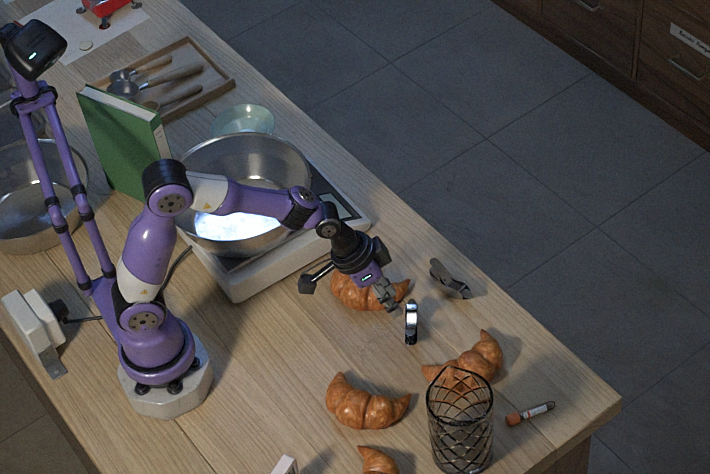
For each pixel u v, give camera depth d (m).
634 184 3.263
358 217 2.081
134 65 2.444
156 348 1.792
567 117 3.459
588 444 1.935
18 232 2.185
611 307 3.000
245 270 1.996
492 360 1.849
